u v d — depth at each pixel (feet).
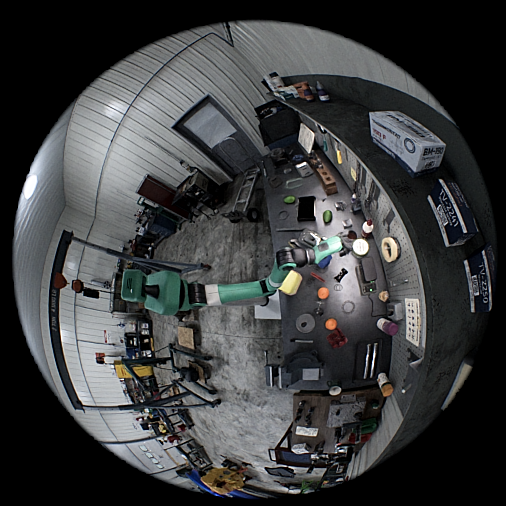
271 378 2.012
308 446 1.066
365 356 1.735
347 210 2.720
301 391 2.301
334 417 1.272
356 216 2.576
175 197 9.588
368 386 1.530
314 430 1.387
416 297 0.903
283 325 2.864
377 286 1.947
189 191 8.190
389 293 1.796
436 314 0.201
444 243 0.221
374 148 0.490
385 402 0.941
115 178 6.787
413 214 0.349
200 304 1.933
